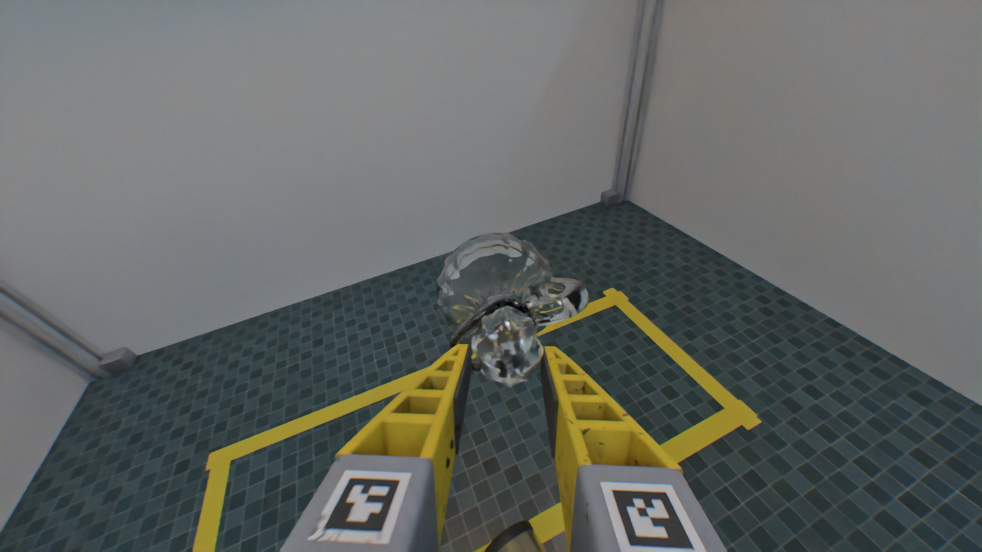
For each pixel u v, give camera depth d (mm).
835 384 553
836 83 534
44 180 548
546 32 722
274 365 707
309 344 741
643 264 826
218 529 487
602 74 828
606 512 60
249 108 599
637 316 704
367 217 799
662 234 909
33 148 524
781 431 507
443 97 715
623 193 1049
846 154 551
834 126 553
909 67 462
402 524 58
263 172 663
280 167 670
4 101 486
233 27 535
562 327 703
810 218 627
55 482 565
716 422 527
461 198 869
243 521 492
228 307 790
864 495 439
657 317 697
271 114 616
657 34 783
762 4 587
